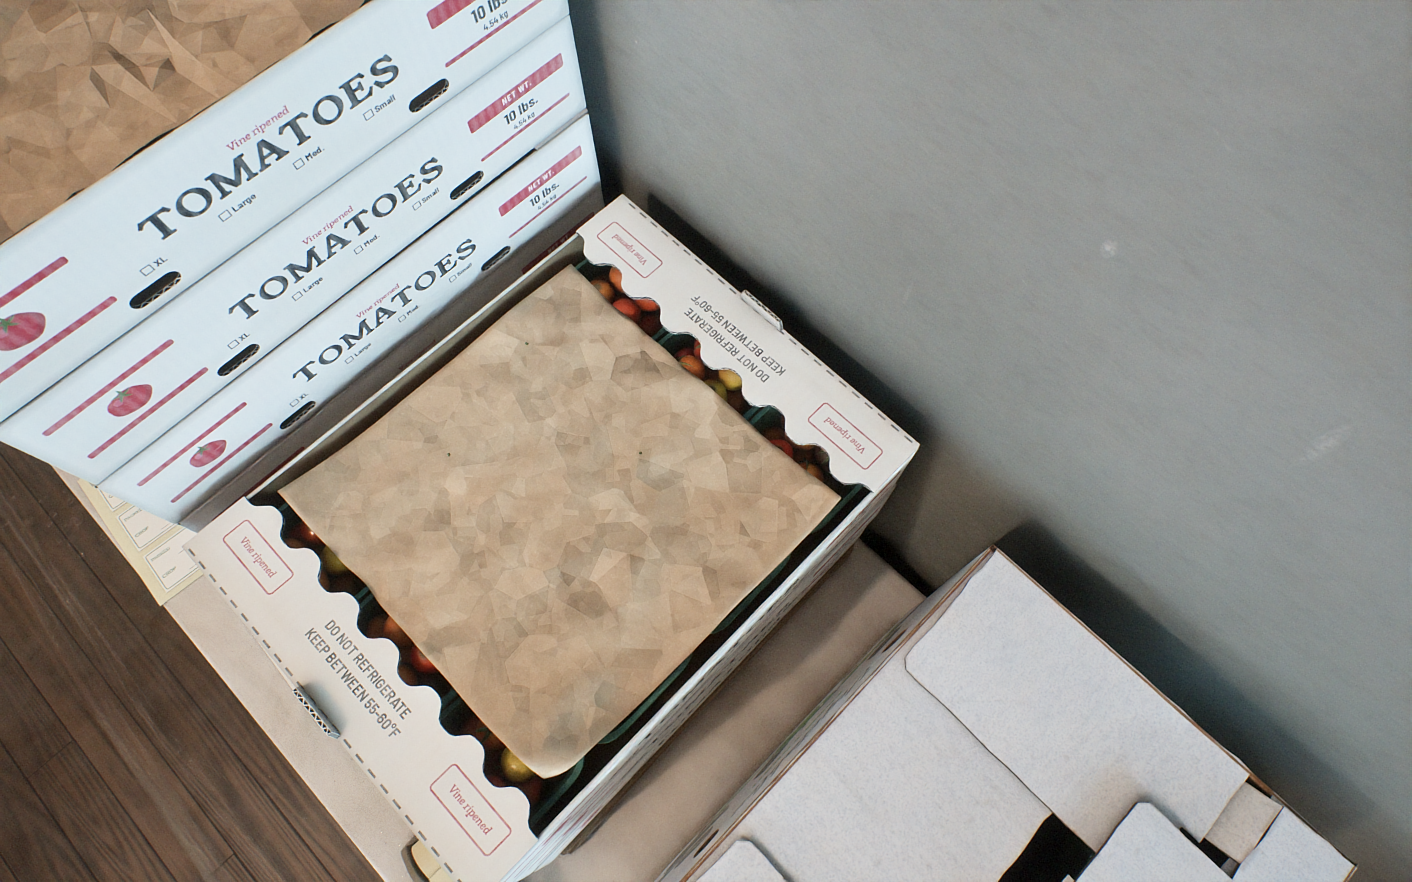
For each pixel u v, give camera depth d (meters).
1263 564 0.538
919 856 0.580
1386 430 0.403
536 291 0.753
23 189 0.459
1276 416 0.446
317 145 0.536
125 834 1.330
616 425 0.710
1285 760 0.692
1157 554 0.617
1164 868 0.567
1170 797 0.590
